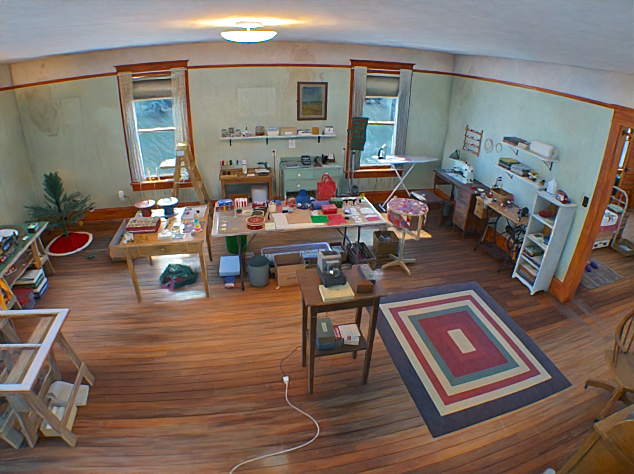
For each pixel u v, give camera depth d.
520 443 2.173
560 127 3.563
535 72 3.802
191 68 4.713
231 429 2.352
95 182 5.086
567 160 3.526
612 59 1.832
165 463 2.043
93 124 4.711
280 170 5.693
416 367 2.931
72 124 4.625
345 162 5.871
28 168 4.635
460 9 1.240
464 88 5.325
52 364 2.381
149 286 3.868
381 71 5.298
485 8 1.131
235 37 2.088
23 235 3.383
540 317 3.482
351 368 2.935
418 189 6.390
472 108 5.197
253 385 2.737
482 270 4.350
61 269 4.044
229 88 4.967
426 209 4.012
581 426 2.216
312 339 2.413
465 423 2.388
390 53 5.217
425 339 3.245
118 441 2.136
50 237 4.783
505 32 1.710
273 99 5.177
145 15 1.520
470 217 4.895
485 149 4.979
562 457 2.010
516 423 2.339
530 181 3.903
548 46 1.956
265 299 3.766
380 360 3.019
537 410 2.422
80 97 4.494
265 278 3.942
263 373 2.858
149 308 3.523
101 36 2.275
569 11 0.882
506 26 1.481
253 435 2.320
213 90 4.928
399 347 3.155
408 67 5.351
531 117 4.006
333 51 5.040
